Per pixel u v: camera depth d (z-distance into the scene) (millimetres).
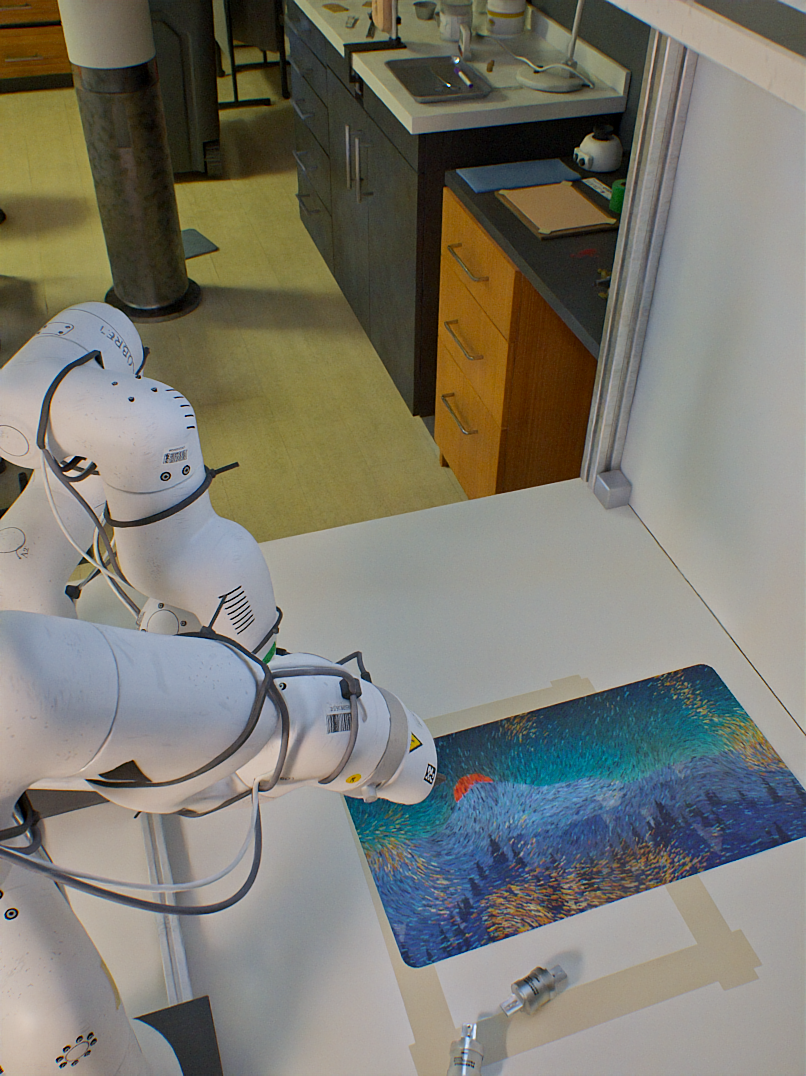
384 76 2394
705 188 1110
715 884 1000
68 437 754
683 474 1277
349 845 1026
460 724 1141
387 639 1236
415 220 2381
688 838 1035
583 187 2177
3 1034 603
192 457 778
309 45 3018
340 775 660
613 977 929
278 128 4598
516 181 2182
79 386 747
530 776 1088
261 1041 883
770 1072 869
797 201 973
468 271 2109
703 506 1247
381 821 1045
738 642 1233
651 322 1276
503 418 2186
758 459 1118
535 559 1347
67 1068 620
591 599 1293
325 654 1217
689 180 1136
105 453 750
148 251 3174
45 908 650
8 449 766
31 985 606
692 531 1284
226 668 562
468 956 942
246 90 4970
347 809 1057
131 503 776
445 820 1047
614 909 979
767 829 1044
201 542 812
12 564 887
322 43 2870
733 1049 883
